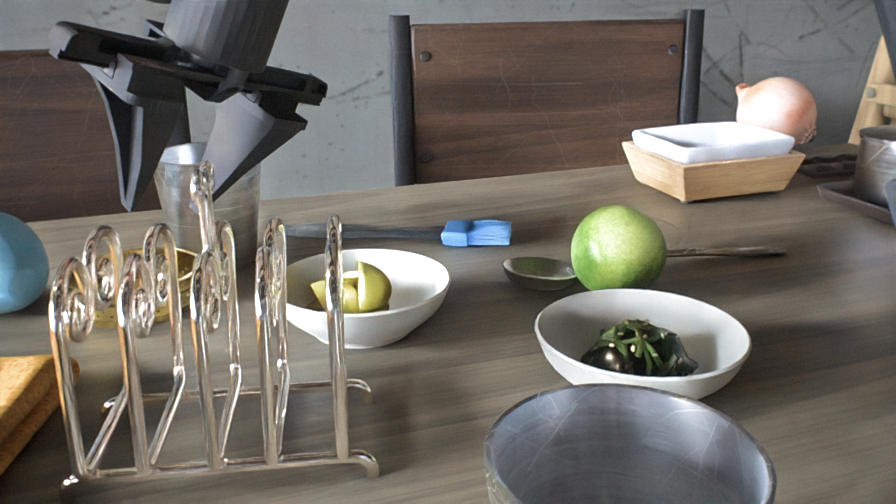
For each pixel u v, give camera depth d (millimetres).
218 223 332
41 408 363
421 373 406
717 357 391
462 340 441
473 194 720
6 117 672
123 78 396
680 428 232
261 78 481
